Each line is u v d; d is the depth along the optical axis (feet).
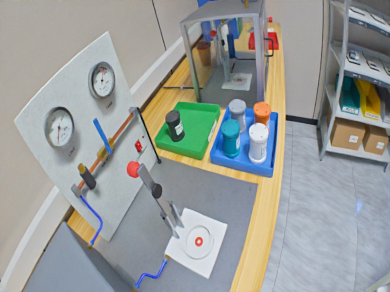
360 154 2.884
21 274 1.061
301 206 3.511
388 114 1.894
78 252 0.877
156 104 2.951
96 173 1.331
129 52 2.598
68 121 1.037
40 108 0.883
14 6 1.005
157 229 1.449
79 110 1.154
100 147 1.352
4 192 1.119
